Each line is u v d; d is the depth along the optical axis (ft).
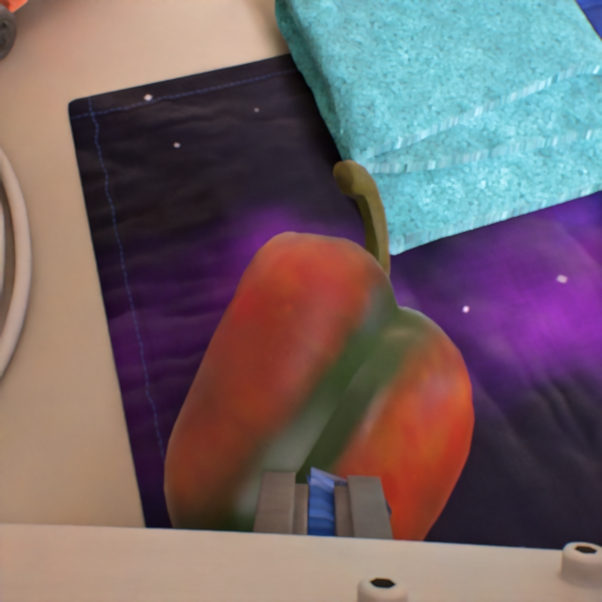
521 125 1.364
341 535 0.461
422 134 1.339
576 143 1.369
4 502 1.089
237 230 1.312
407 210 1.294
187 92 1.463
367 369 0.906
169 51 1.520
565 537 1.071
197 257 1.285
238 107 1.446
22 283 1.235
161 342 1.209
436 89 1.378
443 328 1.226
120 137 1.408
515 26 1.456
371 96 1.355
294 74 1.489
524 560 0.285
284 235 0.985
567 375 1.189
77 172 1.373
